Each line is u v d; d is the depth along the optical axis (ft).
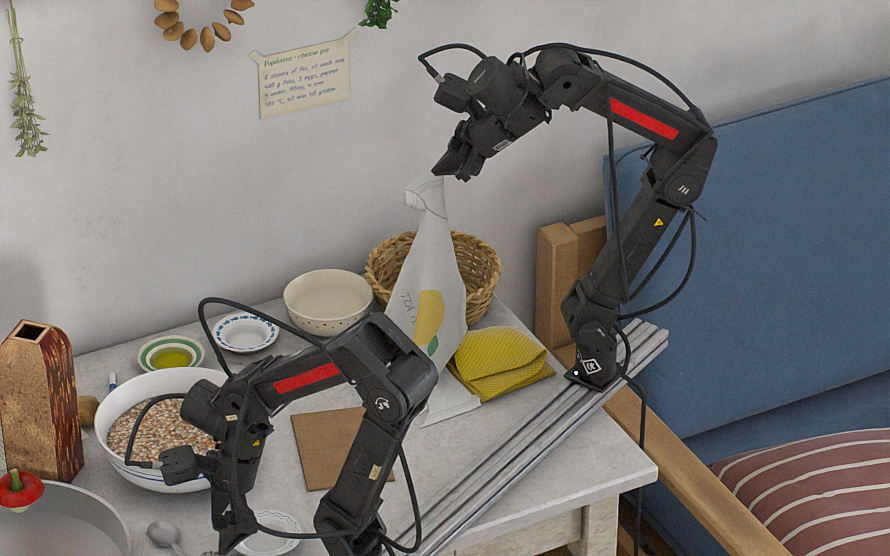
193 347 11.977
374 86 12.085
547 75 10.605
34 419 10.878
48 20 11.018
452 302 11.530
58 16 11.032
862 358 13.695
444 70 12.243
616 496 11.456
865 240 13.427
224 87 11.660
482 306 12.177
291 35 11.690
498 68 10.587
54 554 10.770
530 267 13.226
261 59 11.671
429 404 11.676
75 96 11.291
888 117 13.208
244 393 10.083
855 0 13.356
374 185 12.410
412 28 12.012
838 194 13.229
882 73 13.749
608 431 11.515
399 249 12.494
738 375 13.332
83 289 11.878
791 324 13.395
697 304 13.031
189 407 10.336
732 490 12.777
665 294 12.900
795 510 12.408
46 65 11.133
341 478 10.040
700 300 13.031
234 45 11.564
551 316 13.146
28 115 11.007
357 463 9.939
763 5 13.050
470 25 12.175
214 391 10.352
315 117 12.010
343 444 11.412
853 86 13.287
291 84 11.831
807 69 13.453
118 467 10.964
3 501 10.621
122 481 11.211
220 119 11.745
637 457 11.349
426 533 10.739
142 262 11.963
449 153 10.944
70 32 11.104
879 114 13.185
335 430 11.502
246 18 11.517
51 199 11.521
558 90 10.631
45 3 10.966
